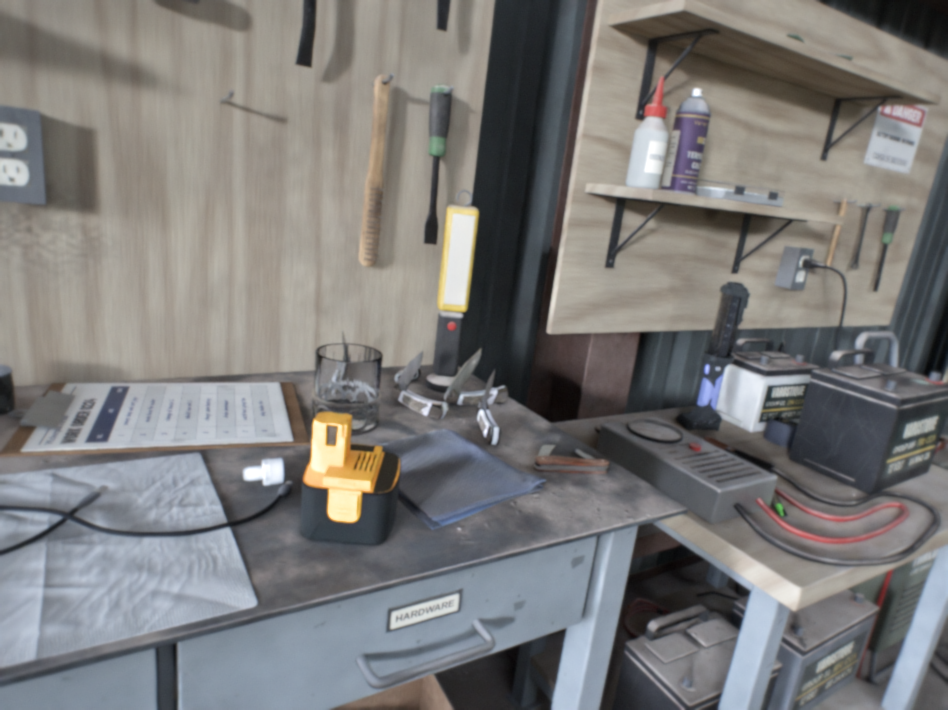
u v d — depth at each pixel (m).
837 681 1.486
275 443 0.757
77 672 0.462
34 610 0.449
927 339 2.701
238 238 0.931
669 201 1.120
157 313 0.904
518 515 0.667
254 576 0.518
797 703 1.383
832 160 1.626
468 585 0.644
